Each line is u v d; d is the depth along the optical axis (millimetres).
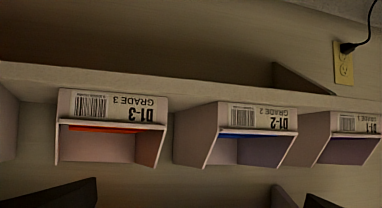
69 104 395
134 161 600
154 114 431
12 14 559
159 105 436
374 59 885
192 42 682
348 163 652
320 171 763
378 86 877
